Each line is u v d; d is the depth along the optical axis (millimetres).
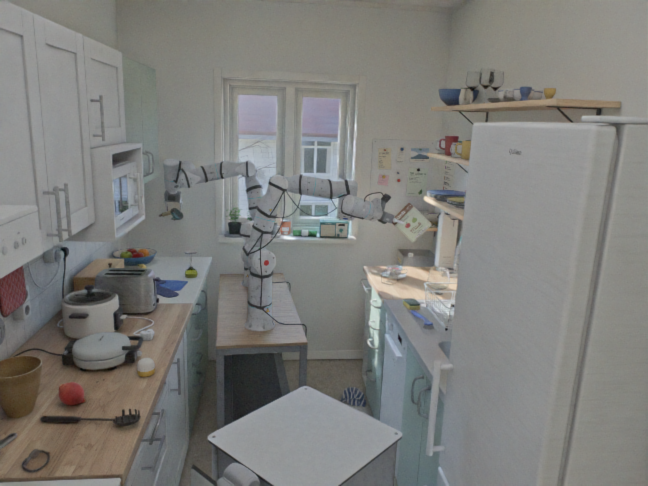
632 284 1039
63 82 1683
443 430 1739
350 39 3521
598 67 1967
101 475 1362
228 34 3433
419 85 3642
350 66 3562
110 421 1596
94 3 2920
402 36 3552
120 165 2182
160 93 3475
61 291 2481
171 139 3553
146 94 2913
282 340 2562
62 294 2422
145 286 2415
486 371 1405
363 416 1721
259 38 3459
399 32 3543
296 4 3433
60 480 1345
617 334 1063
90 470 1375
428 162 3767
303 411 1737
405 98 3653
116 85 2266
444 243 3320
